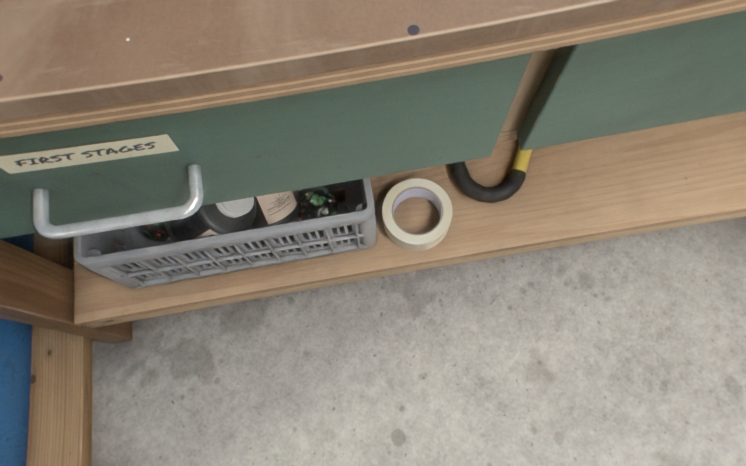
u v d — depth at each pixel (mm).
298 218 949
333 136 428
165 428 1081
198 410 1088
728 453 1036
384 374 1093
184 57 287
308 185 507
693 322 1101
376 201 965
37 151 384
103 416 1093
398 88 380
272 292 958
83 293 938
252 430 1073
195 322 1137
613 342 1095
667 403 1061
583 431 1052
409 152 477
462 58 313
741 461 1032
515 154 980
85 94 287
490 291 1132
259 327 1129
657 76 428
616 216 941
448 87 390
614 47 380
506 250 946
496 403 1070
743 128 977
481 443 1051
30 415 1063
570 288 1128
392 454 1051
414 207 959
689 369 1077
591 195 953
